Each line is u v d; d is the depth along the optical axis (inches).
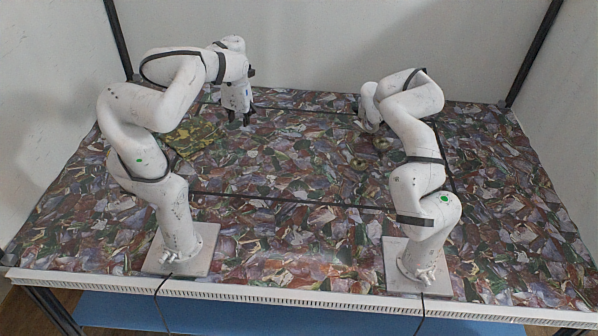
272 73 76.04
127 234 51.64
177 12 69.01
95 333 70.98
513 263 51.28
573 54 59.62
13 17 47.86
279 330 63.71
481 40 69.33
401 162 64.21
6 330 70.61
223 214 54.78
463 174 62.88
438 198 41.34
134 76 76.89
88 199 55.54
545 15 65.25
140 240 51.07
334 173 61.64
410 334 64.27
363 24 68.48
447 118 73.55
